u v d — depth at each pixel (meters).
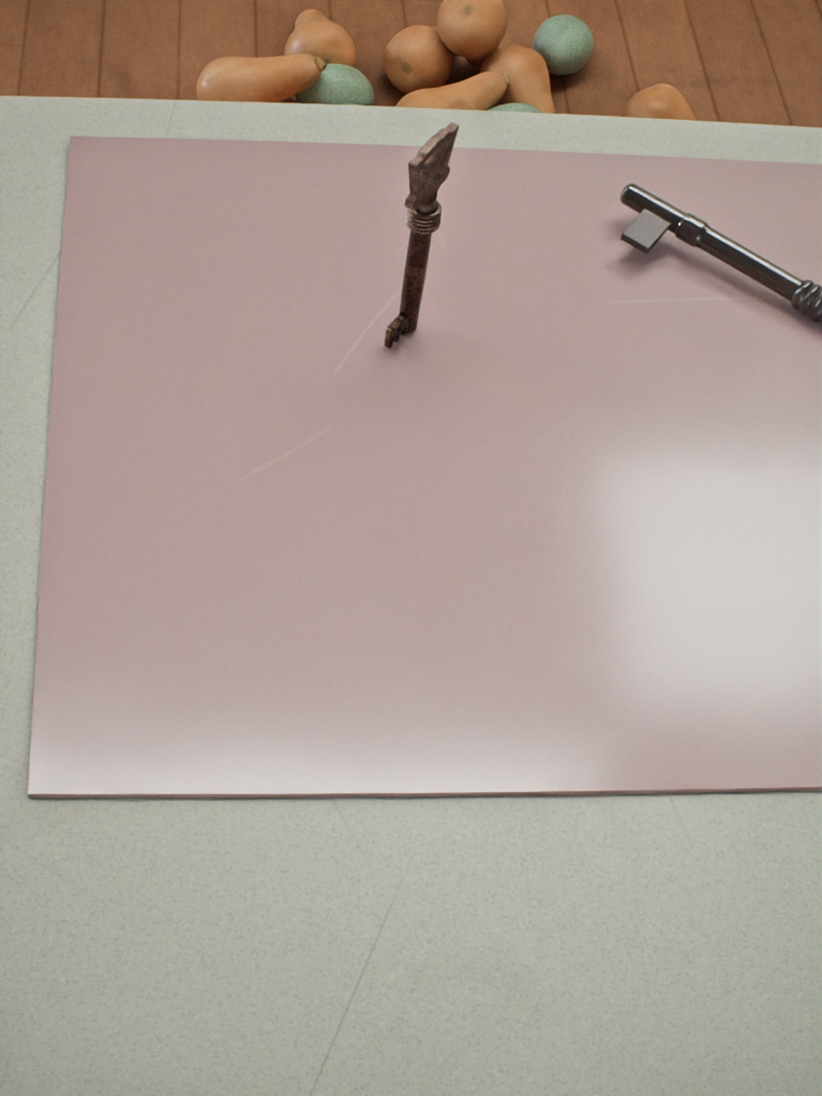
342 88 1.747
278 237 0.611
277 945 0.459
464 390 0.578
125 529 0.530
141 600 0.516
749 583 0.543
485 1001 0.455
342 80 1.748
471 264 0.613
